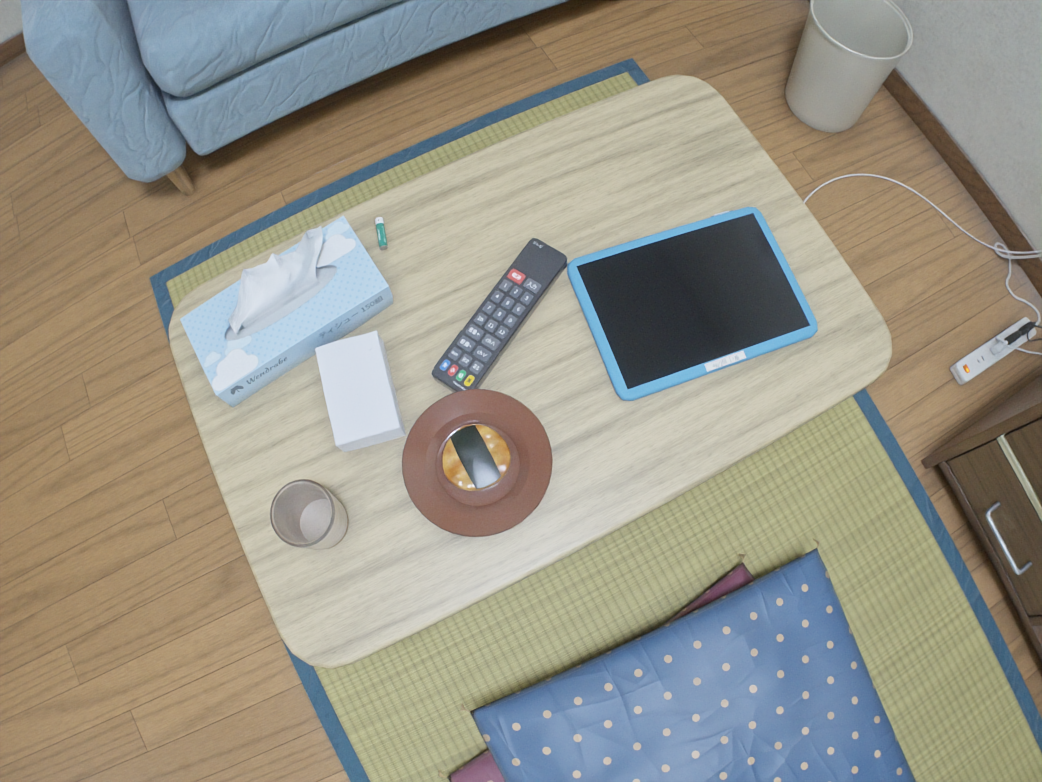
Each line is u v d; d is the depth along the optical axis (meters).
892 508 1.134
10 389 1.210
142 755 1.025
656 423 0.807
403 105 1.372
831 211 1.300
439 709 1.053
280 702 1.057
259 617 1.096
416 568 0.763
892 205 1.306
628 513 0.779
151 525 1.137
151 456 1.172
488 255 0.867
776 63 1.406
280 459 0.798
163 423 1.189
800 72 1.266
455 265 0.864
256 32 0.996
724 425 0.806
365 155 1.338
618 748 0.902
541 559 0.766
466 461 0.780
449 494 0.779
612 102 0.934
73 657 1.069
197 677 1.066
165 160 1.137
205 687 1.062
